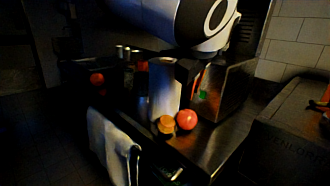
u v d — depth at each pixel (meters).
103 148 0.792
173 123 0.551
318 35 0.681
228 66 0.535
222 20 0.189
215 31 0.192
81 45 2.543
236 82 0.621
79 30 2.493
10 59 2.527
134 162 0.713
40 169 1.443
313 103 0.462
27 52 2.641
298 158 0.346
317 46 0.692
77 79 1.035
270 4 0.607
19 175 1.380
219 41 0.274
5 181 1.326
